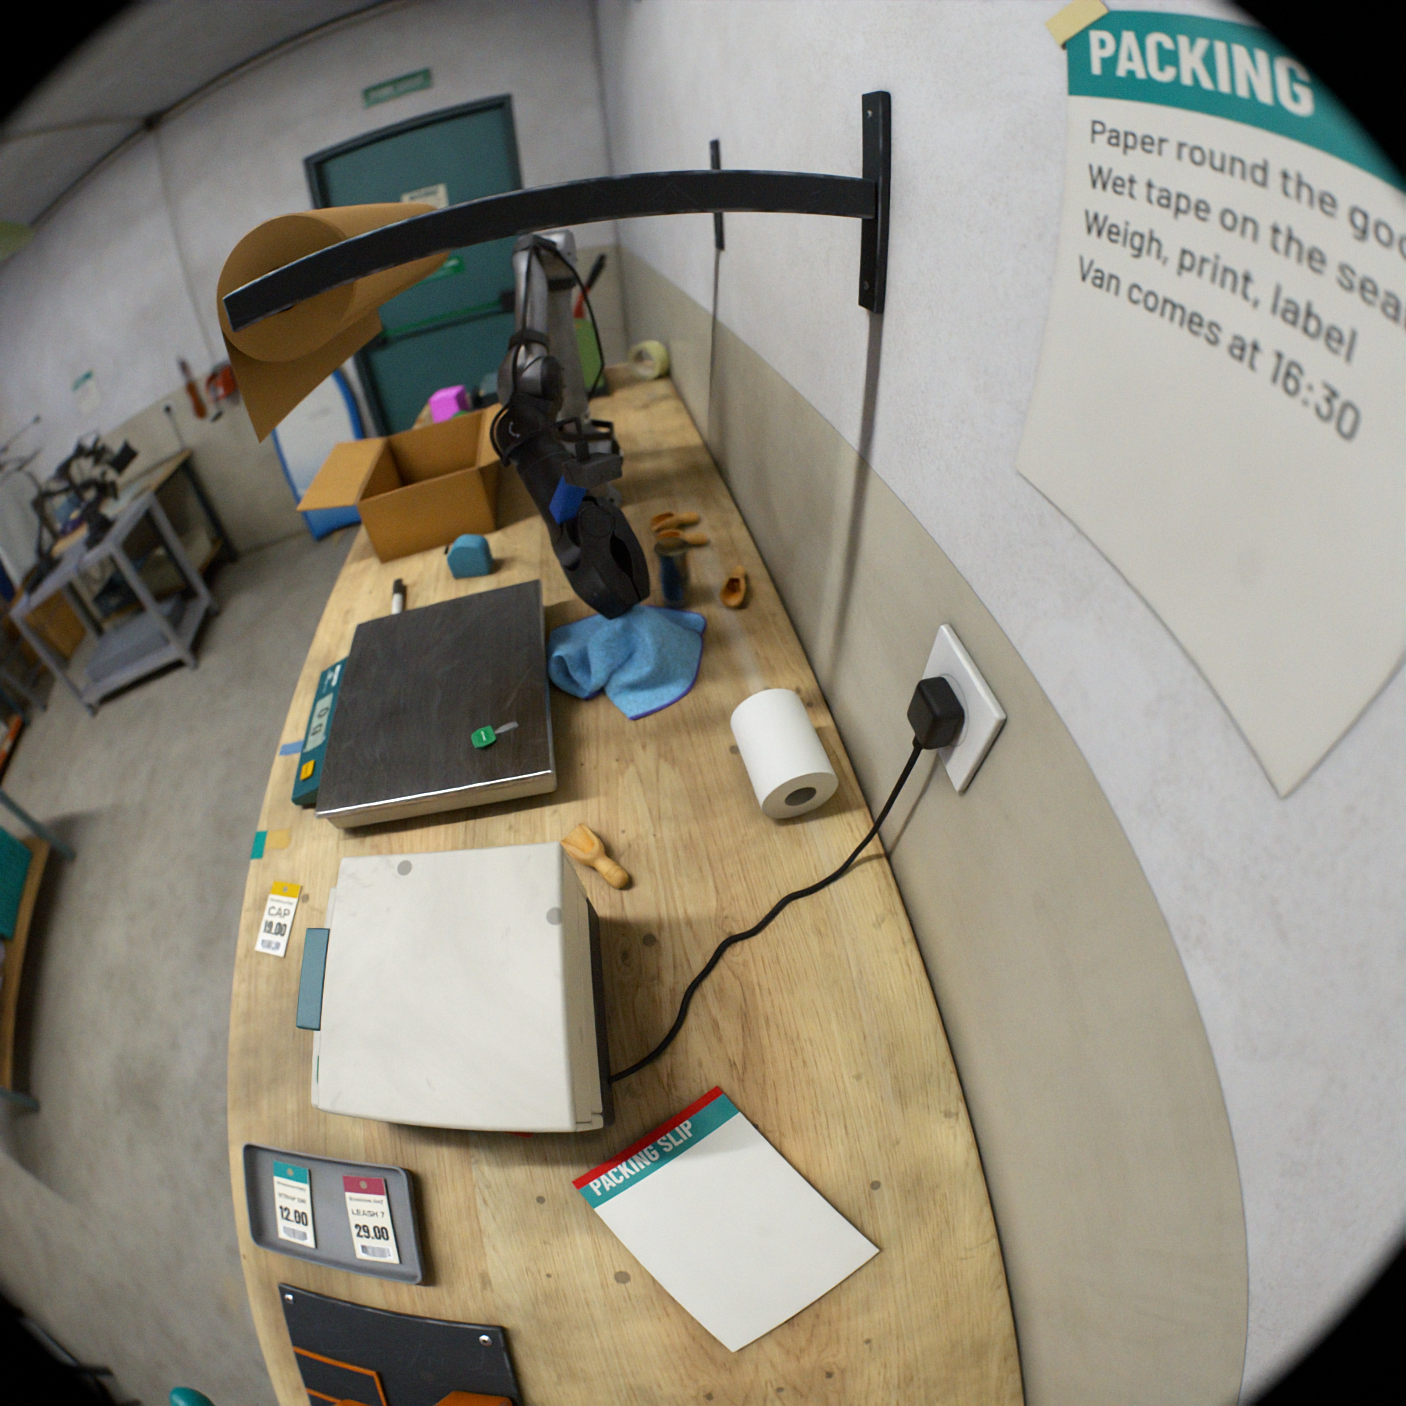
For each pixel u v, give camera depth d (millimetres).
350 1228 306
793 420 580
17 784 1779
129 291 1361
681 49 476
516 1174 362
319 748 619
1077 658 240
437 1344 232
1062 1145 239
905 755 472
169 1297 475
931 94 165
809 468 569
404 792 553
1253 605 127
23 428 1495
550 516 623
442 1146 375
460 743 590
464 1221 329
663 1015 455
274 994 456
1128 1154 176
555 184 240
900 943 479
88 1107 846
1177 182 78
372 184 1592
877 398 384
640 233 1389
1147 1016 188
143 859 1519
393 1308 257
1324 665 98
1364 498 68
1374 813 78
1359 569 77
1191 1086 147
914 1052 413
